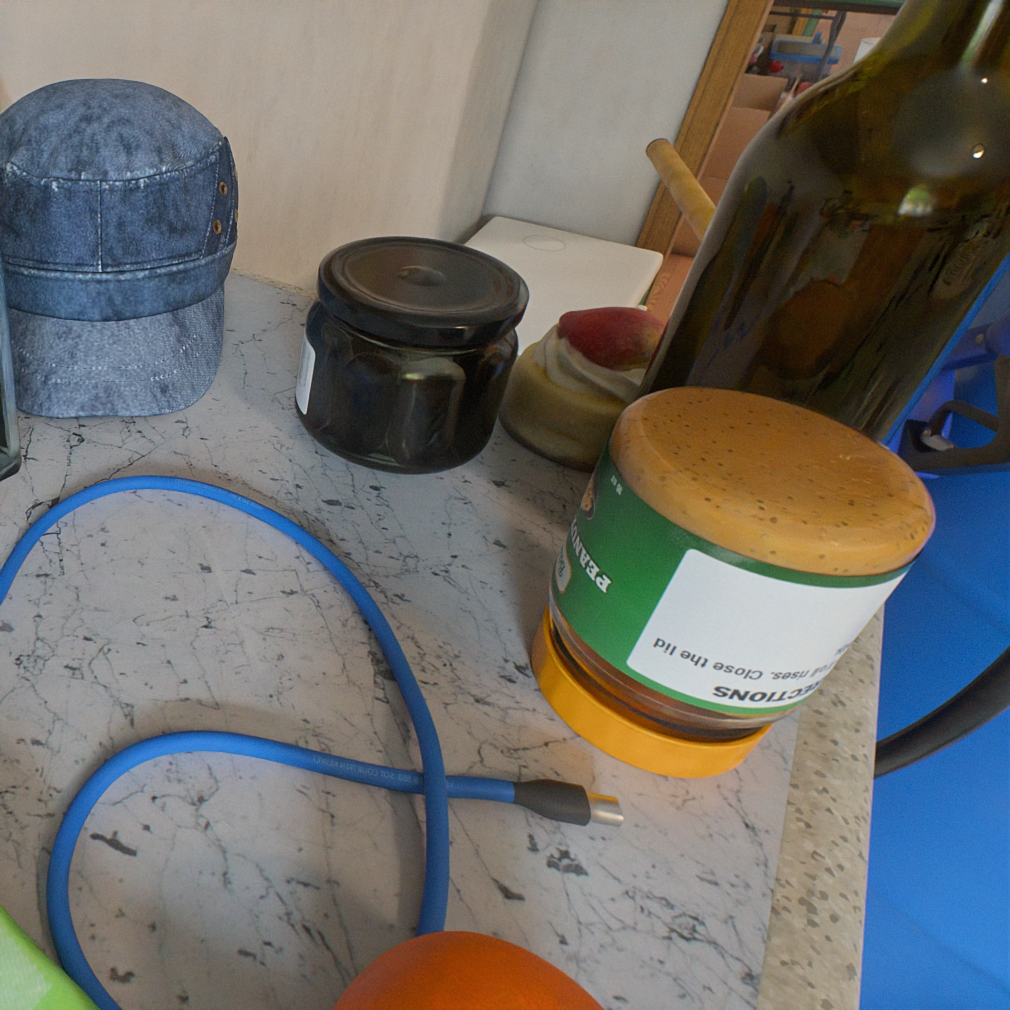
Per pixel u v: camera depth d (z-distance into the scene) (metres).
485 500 0.391
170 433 0.439
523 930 0.239
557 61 1.870
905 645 0.741
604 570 0.258
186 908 0.245
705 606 0.234
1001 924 0.716
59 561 0.363
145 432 0.440
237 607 0.340
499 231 1.932
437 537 0.371
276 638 0.326
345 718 0.297
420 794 0.273
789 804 0.269
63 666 0.317
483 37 1.642
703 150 1.762
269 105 1.077
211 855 0.258
